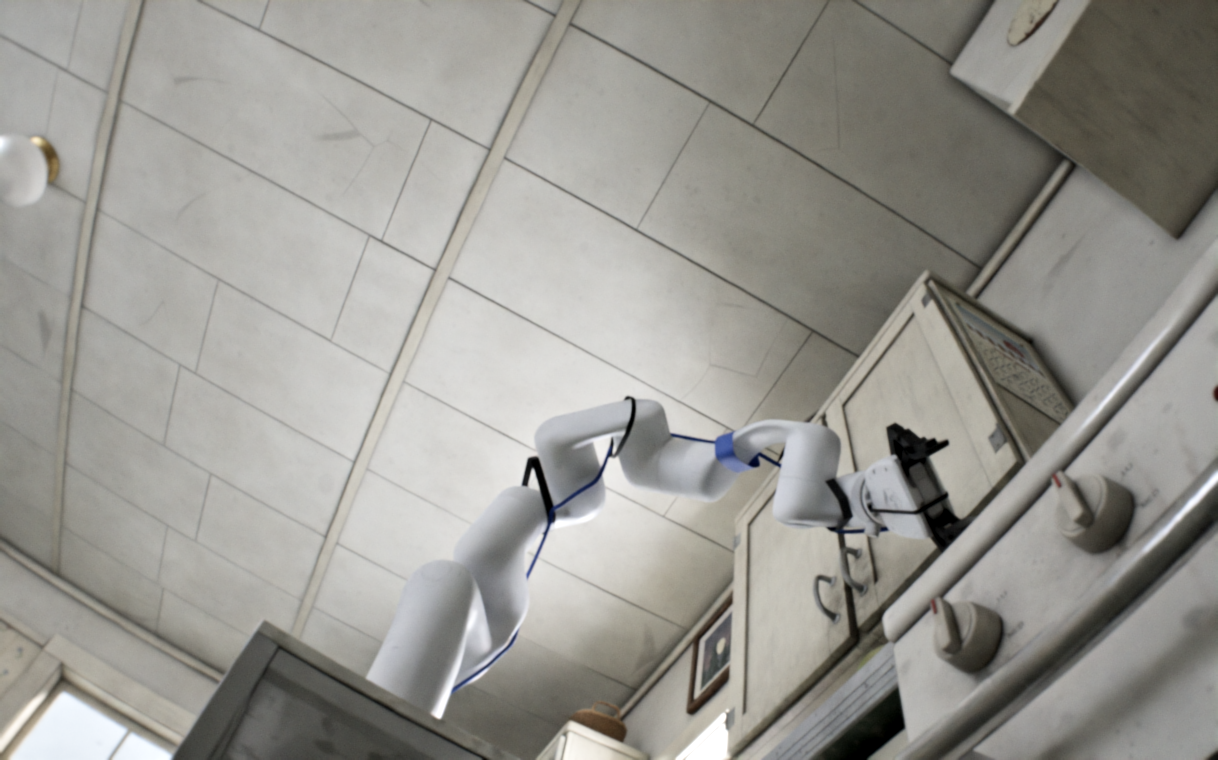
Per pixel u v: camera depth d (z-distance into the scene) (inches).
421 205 88.15
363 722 25.62
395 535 111.38
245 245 93.02
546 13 77.09
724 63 77.44
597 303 91.24
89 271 97.64
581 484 46.11
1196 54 48.78
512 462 102.84
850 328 88.89
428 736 26.52
